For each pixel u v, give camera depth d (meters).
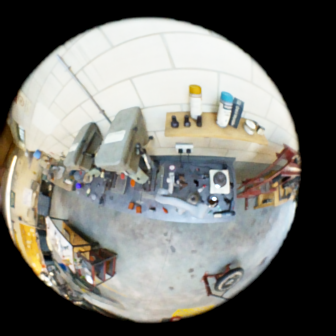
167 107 0.524
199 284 0.787
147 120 0.654
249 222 1.022
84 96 0.447
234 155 0.767
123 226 1.852
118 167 0.402
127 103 0.528
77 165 0.575
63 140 0.995
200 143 0.769
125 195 1.116
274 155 0.430
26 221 1.356
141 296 0.893
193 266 1.100
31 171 2.405
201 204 0.413
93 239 1.895
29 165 1.423
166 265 1.271
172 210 0.902
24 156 1.878
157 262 1.347
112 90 0.432
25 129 0.586
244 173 1.038
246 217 1.104
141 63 0.271
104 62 0.243
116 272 1.381
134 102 0.518
